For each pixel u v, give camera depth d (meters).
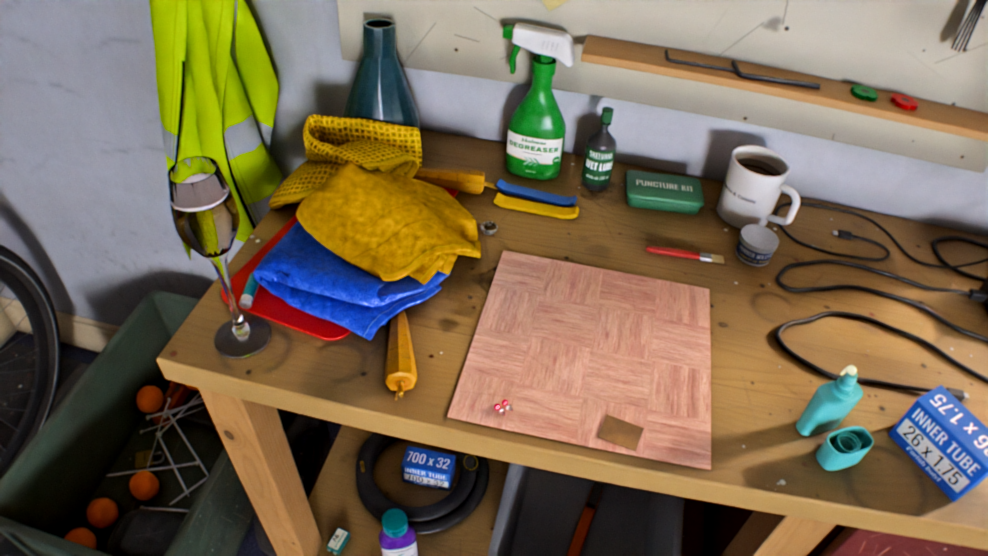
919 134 0.841
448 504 1.203
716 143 0.961
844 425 0.670
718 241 0.887
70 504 1.185
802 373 0.721
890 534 0.636
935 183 0.916
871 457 0.641
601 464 0.628
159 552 1.115
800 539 0.709
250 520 1.241
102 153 1.246
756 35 0.808
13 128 1.251
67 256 1.513
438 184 0.912
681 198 0.912
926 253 0.902
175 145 0.998
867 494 0.608
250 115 0.997
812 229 0.924
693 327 0.762
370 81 0.886
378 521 1.197
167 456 1.332
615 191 0.958
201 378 0.684
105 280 1.543
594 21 0.846
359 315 0.713
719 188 0.983
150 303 1.351
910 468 0.632
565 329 0.749
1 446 1.424
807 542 0.710
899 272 0.865
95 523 1.168
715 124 0.941
